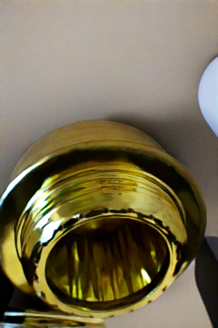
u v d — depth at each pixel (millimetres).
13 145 126
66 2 106
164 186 109
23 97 118
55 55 113
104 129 116
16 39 109
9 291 127
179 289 175
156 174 107
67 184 103
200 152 139
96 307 114
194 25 115
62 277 119
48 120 123
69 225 95
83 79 118
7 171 130
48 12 107
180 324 189
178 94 126
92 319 129
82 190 97
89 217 95
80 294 118
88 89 120
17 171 117
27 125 123
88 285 123
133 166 105
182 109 129
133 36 114
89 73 118
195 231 121
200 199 115
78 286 121
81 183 100
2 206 104
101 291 122
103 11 109
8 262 115
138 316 180
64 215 95
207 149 139
